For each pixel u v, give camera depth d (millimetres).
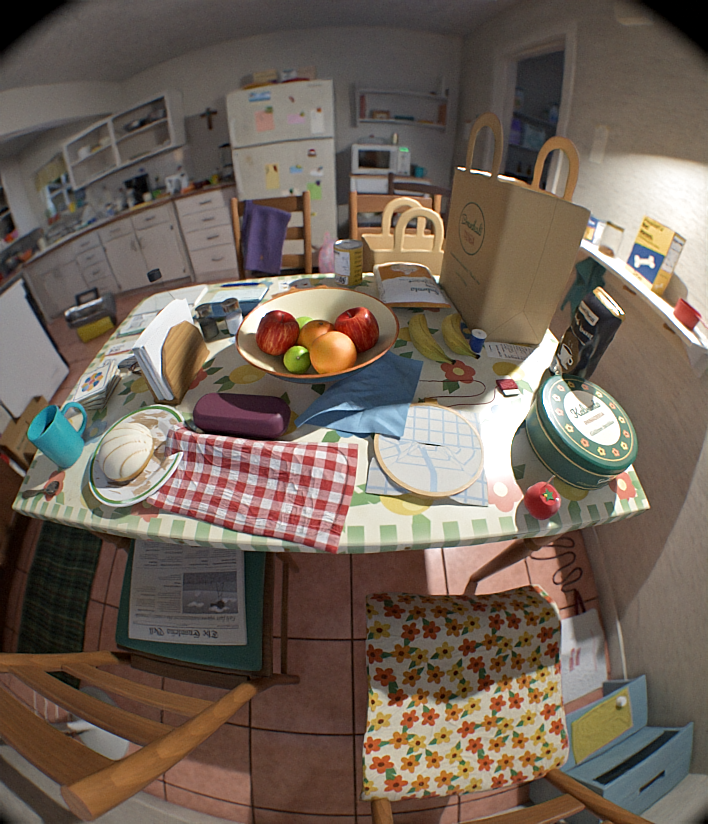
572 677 710
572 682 698
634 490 379
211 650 481
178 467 409
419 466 407
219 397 447
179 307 464
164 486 389
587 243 783
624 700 455
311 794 520
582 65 351
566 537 1054
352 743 652
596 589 907
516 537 360
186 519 367
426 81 1431
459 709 406
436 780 294
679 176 321
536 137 1592
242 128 1355
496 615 508
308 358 484
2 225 1478
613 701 479
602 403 405
